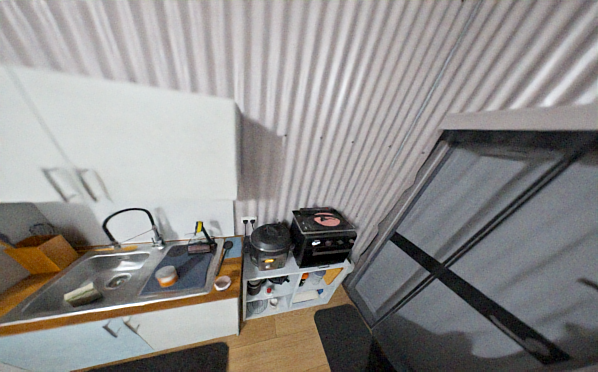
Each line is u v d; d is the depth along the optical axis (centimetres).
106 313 66.2
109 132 47.1
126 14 54.4
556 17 56.0
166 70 64.0
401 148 110.4
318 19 65.7
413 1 70.2
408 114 100.9
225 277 83.1
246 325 127.1
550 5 57.9
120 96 43.3
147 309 69.2
